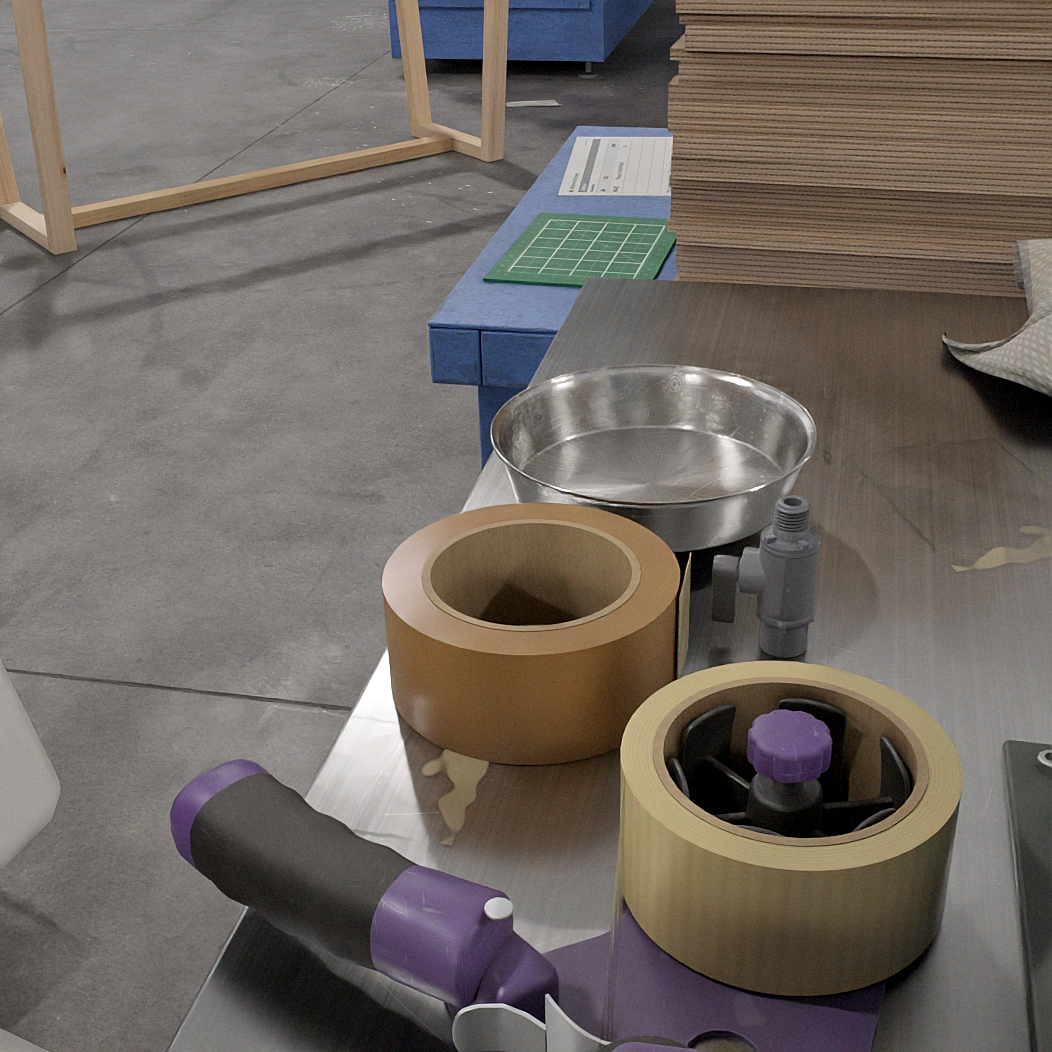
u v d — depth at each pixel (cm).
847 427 76.8
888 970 42.8
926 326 89.1
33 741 12.4
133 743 196.7
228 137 486.3
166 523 251.0
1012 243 100.9
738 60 100.3
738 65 100.5
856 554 65.2
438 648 51.5
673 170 104.1
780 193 104.0
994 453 73.7
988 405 78.8
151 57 607.8
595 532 57.7
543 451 72.5
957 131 98.1
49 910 169.3
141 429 285.0
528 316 109.2
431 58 556.6
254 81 562.0
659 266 117.5
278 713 201.8
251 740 196.6
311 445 276.7
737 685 47.8
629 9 590.9
